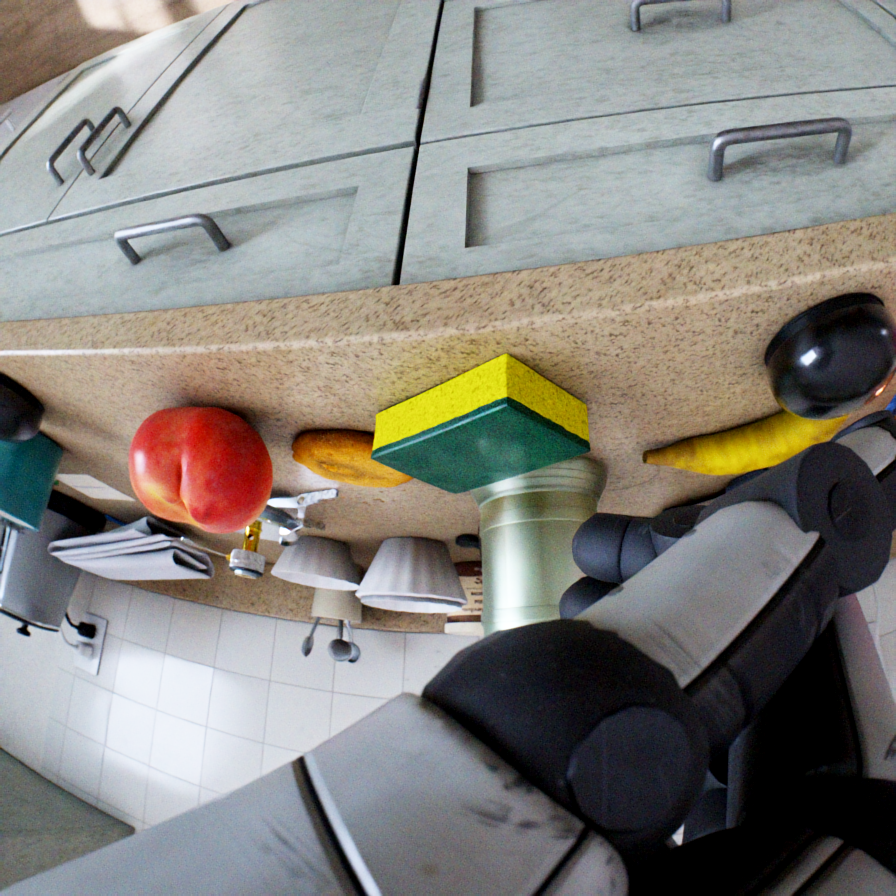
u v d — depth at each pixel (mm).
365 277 321
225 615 674
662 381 283
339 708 555
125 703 544
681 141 360
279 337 266
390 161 403
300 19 731
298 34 682
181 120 573
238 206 405
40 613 469
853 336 216
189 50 754
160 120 592
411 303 266
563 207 340
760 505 60
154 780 446
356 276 323
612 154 368
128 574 583
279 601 667
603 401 297
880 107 340
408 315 261
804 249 238
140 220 426
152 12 1014
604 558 118
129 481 474
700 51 450
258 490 281
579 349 259
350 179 397
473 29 555
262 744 511
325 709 555
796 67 397
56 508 576
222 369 281
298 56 620
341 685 583
